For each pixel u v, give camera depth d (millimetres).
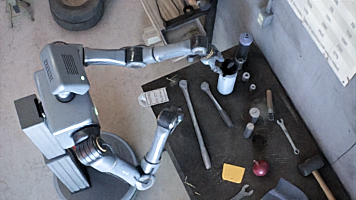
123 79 3443
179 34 3221
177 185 3148
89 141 1854
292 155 2300
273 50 2392
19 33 3585
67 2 3465
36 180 3155
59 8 3417
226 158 2292
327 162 2328
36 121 1887
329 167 2330
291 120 2370
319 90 2103
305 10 1924
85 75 1732
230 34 2891
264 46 2478
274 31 2291
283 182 2245
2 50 3528
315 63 2037
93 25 3584
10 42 3555
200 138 2307
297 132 2346
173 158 3013
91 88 3414
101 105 3364
